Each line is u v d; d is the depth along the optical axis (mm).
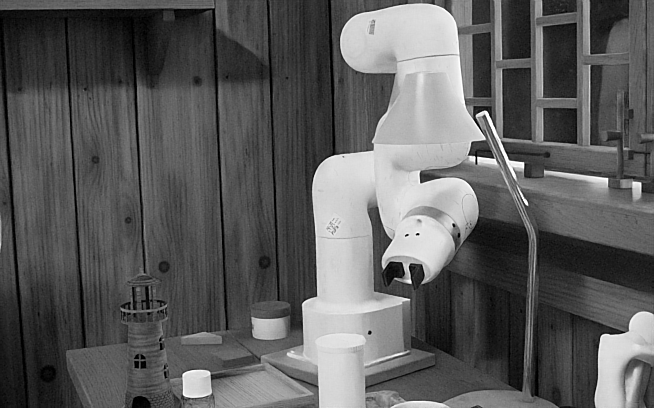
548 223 1144
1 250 1771
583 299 1206
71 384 1845
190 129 1886
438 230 1112
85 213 1824
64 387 1840
